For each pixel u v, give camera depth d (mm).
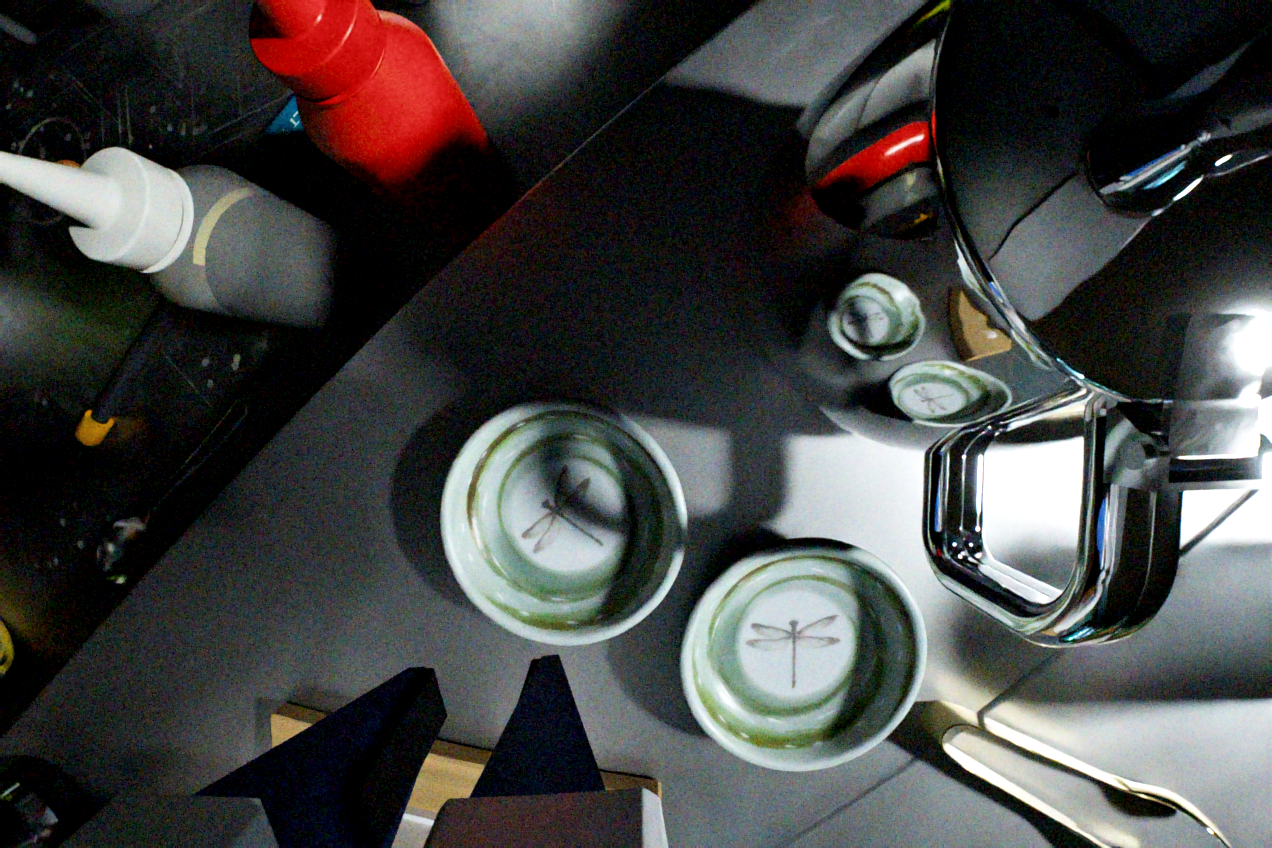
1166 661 190
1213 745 189
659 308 208
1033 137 76
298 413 231
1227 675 186
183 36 322
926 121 84
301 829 57
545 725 68
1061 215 76
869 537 204
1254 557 182
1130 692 193
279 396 329
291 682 242
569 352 214
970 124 78
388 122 178
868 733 188
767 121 197
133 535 350
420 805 223
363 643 235
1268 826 187
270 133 297
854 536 204
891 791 209
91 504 358
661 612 216
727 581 189
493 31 296
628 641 219
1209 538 185
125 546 352
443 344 220
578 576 210
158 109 328
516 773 57
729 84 198
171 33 324
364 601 233
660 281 207
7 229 353
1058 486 192
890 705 187
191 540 244
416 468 225
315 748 69
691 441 210
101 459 353
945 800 206
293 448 233
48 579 370
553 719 70
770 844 217
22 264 353
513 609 205
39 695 269
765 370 204
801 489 206
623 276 209
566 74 293
